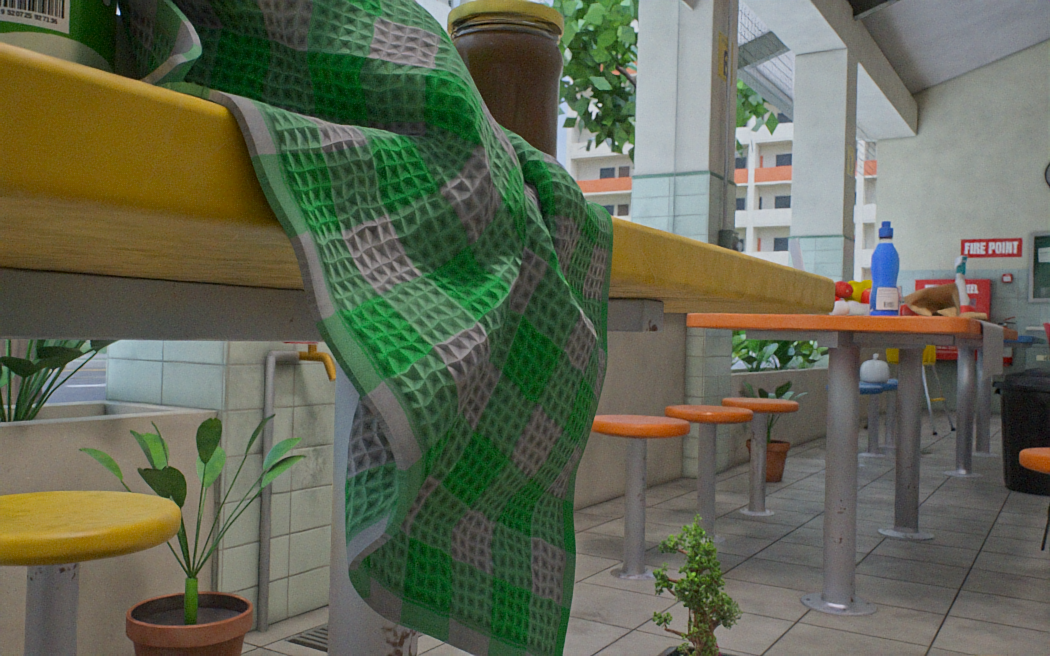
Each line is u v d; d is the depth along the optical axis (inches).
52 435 66.80
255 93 14.52
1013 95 377.84
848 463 94.65
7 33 12.60
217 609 67.62
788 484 176.19
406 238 12.49
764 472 145.35
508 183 13.78
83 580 69.12
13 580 64.57
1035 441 171.42
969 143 385.98
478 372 12.06
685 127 182.89
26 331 20.72
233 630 61.82
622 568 105.93
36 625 44.85
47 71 8.61
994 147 381.07
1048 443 170.09
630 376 159.56
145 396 84.73
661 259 21.15
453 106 13.17
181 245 13.48
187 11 14.85
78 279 21.77
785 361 248.21
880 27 318.52
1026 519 147.17
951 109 389.85
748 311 36.47
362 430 12.49
